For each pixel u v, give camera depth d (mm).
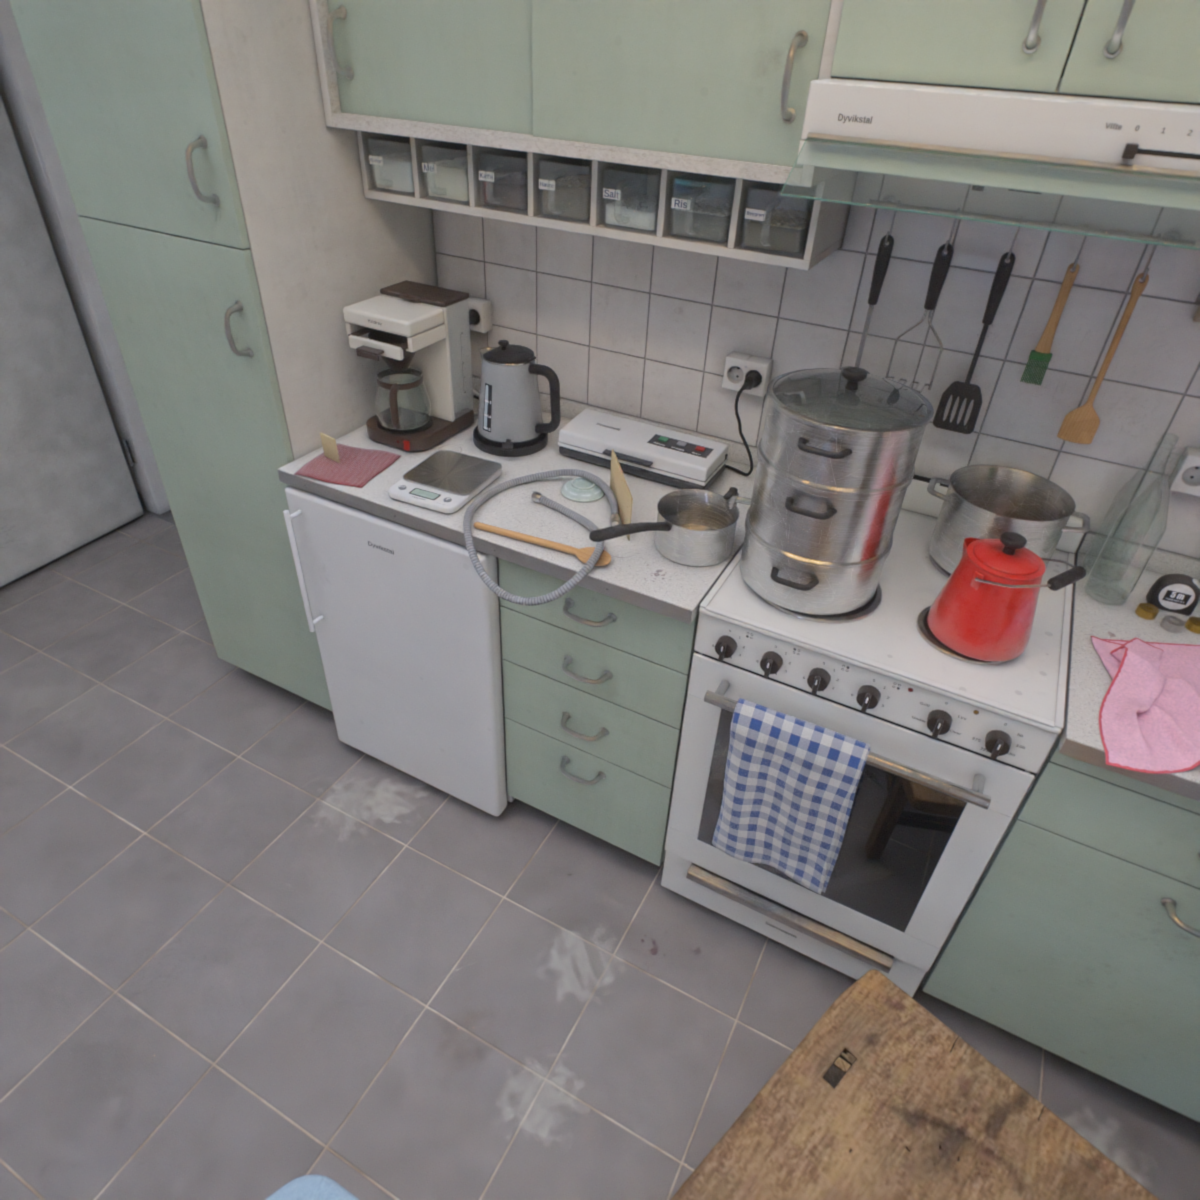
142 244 1638
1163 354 1385
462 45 1402
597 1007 1715
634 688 1616
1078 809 1270
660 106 1281
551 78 1340
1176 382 1396
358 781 2187
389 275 1876
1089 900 1350
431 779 2112
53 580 2870
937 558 1524
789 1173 1102
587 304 1861
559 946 1824
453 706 1890
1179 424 1426
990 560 1250
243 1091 1553
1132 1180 1113
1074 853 1316
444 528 1589
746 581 1442
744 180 1361
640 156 1329
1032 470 1583
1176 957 1325
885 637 1357
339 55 1524
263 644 2247
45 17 1451
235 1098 1542
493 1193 1436
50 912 1836
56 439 2825
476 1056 1623
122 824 2040
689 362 1813
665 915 1899
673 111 1276
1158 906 1292
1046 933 1431
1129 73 982
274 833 2038
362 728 2148
